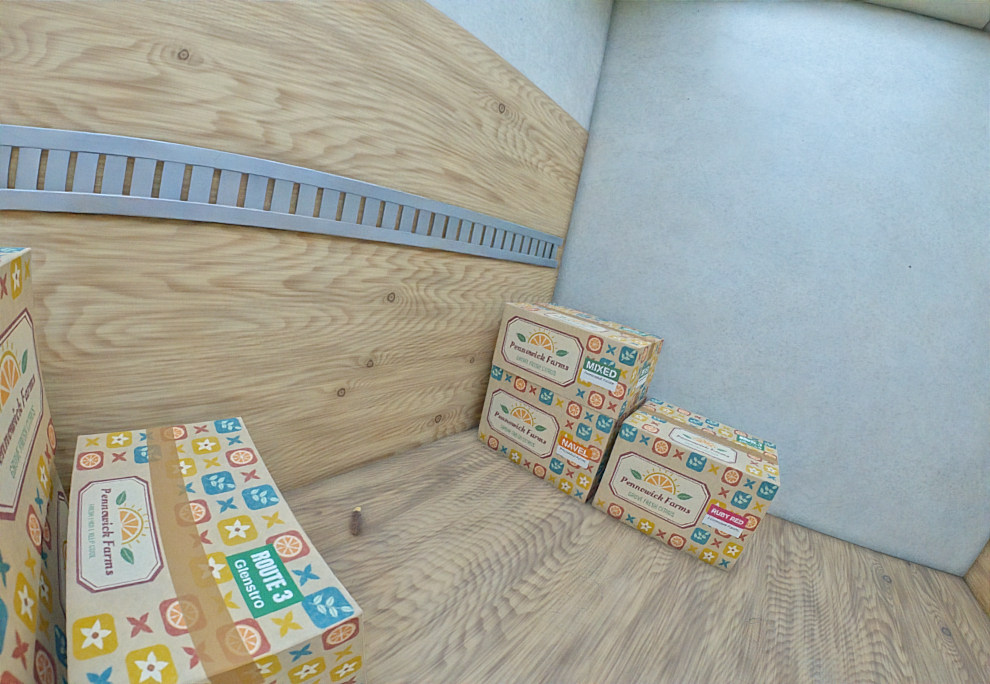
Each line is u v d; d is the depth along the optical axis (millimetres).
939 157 609
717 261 1111
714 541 747
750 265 1046
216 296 531
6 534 92
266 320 621
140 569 203
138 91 319
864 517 769
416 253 879
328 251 692
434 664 430
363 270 772
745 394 1059
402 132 740
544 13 960
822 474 884
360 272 768
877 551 712
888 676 281
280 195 570
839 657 381
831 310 892
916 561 601
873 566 648
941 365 649
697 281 1154
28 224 234
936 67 539
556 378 1018
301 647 225
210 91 414
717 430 950
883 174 751
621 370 906
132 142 338
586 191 1389
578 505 956
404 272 866
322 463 804
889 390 765
